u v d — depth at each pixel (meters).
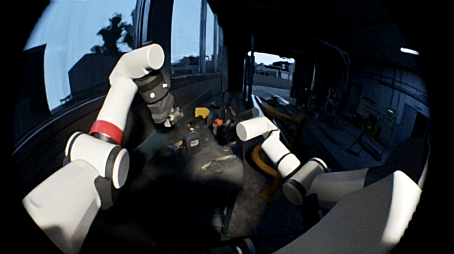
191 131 0.917
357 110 3.604
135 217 0.552
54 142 0.133
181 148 0.708
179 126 0.980
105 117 0.163
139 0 0.430
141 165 0.524
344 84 2.602
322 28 2.279
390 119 1.325
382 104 1.807
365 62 2.371
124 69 0.228
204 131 0.922
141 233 0.558
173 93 1.098
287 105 5.400
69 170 0.067
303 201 0.208
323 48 4.147
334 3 0.821
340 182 0.137
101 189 0.105
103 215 0.310
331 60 5.259
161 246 0.689
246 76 5.229
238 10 2.744
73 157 0.096
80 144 0.111
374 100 2.307
